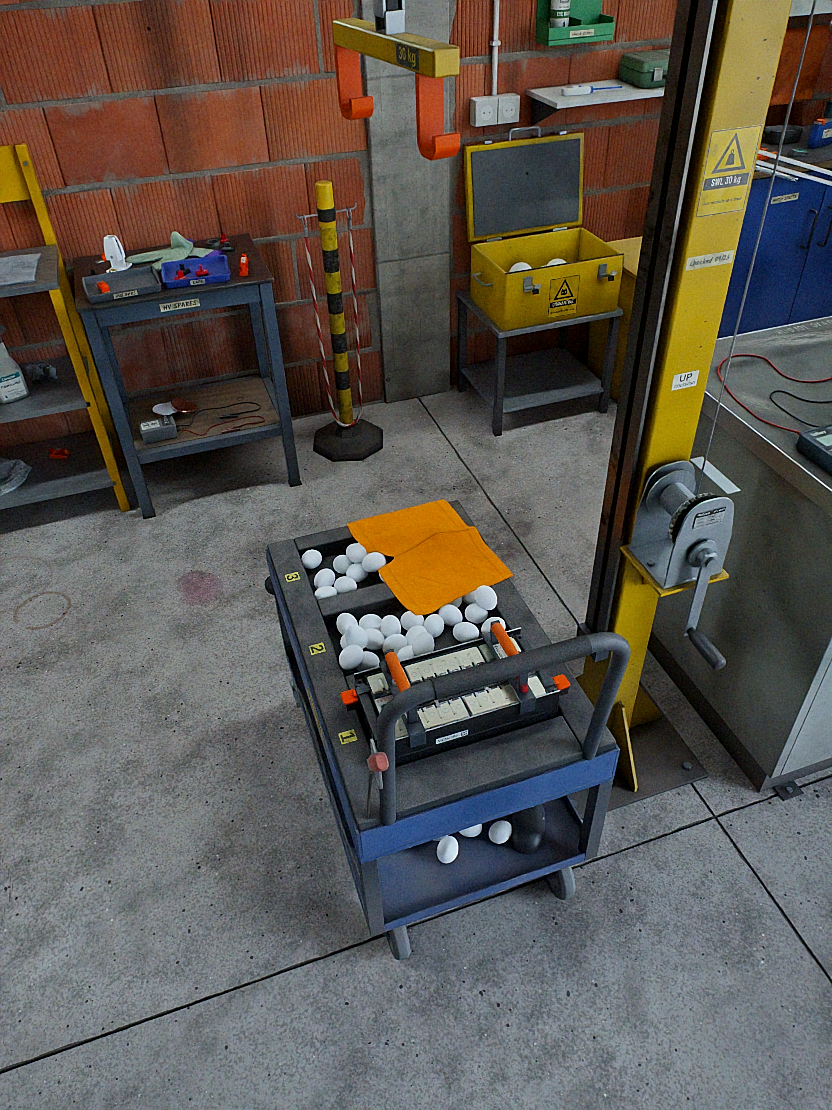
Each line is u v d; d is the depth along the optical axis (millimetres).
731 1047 1585
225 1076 1575
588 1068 1565
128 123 2591
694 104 1126
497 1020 1635
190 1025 1646
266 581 2002
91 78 2487
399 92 2777
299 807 2021
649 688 2274
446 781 1415
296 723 2220
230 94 2635
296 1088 1555
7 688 2349
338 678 1603
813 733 1862
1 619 2569
